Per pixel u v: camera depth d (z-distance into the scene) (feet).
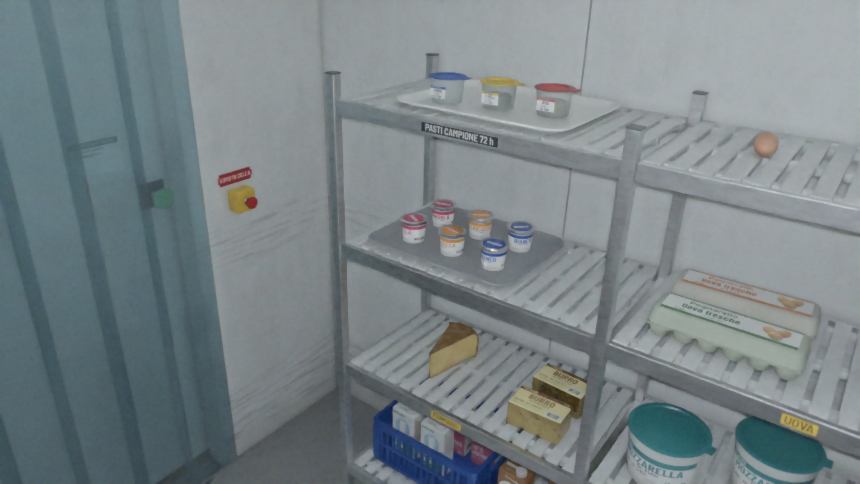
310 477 7.590
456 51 6.164
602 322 4.419
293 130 7.180
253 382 7.733
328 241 8.154
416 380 6.149
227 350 7.256
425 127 4.815
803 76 4.532
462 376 6.226
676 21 4.912
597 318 4.434
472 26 5.974
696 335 4.356
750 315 4.595
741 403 4.028
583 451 4.886
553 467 5.172
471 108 5.060
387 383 6.098
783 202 3.511
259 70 6.589
